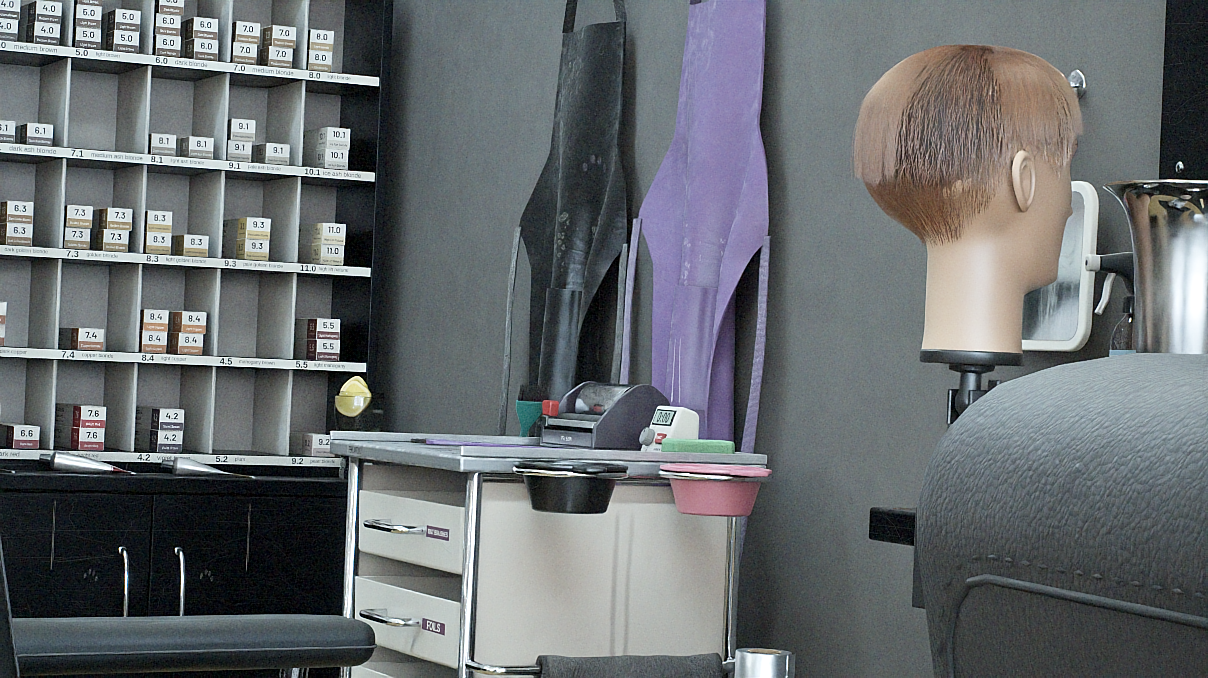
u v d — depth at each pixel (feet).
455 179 13.976
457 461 9.655
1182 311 7.436
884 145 7.511
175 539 13.534
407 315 14.510
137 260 13.824
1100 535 1.295
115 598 13.392
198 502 13.588
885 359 10.056
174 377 14.564
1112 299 8.795
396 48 14.838
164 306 14.532
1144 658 1.262
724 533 10.231
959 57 7.563
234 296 14.718
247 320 14.755
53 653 6.011
